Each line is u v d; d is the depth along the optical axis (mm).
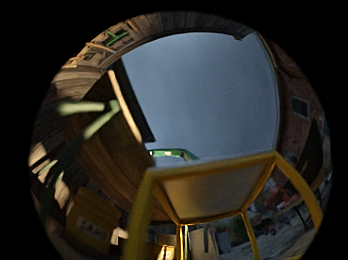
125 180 501
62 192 229
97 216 195
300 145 1517
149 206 221
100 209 218
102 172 460
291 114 1524
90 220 164
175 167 308
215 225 773
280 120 2283
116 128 316
